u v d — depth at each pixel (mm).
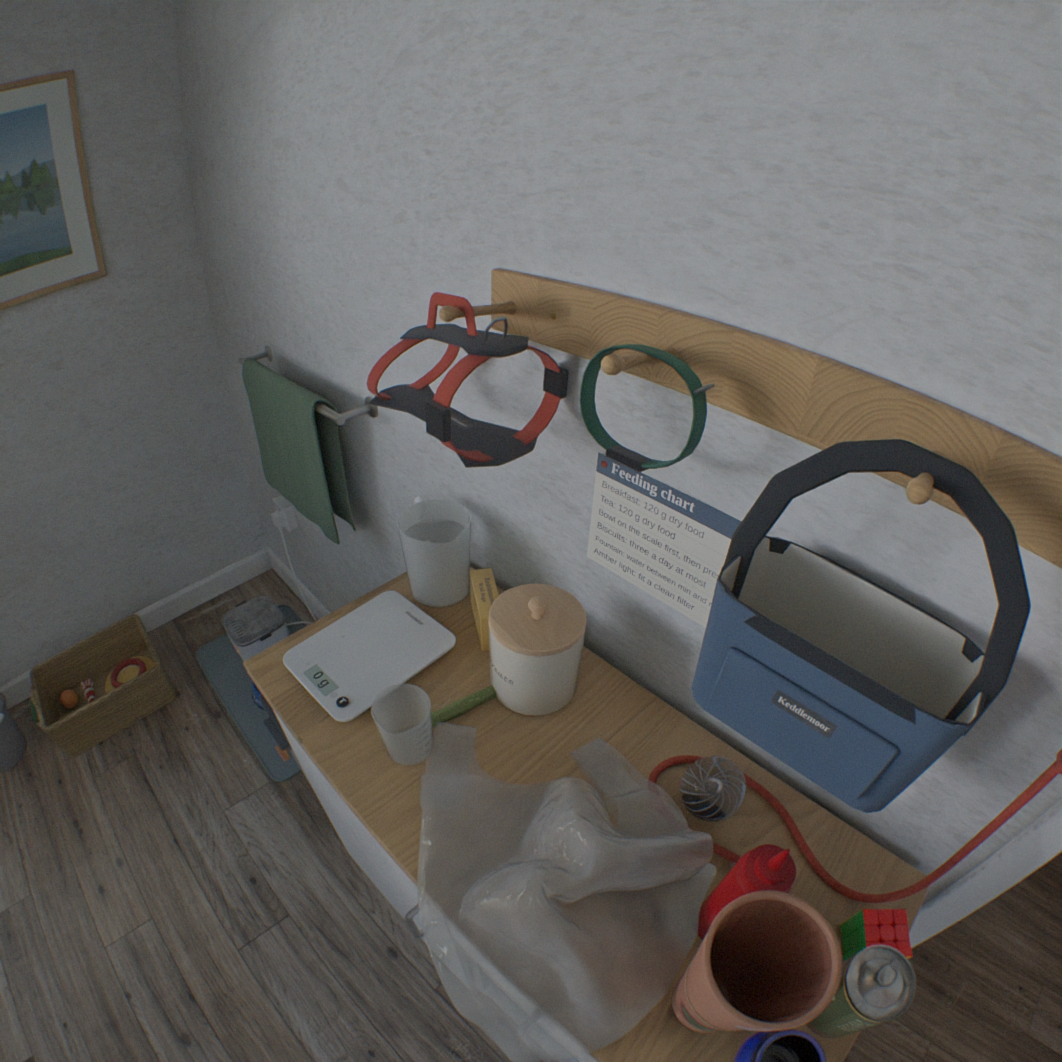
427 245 748
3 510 1325
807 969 362
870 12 274
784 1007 352
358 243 862
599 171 514
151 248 1339
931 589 460
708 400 537
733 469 572
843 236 387
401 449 1047
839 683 409
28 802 1277
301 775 1494
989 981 965
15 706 1540
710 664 512
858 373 420
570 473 752
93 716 1435
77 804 1309
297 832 1354
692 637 720
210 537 1948
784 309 456
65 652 1561
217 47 913
